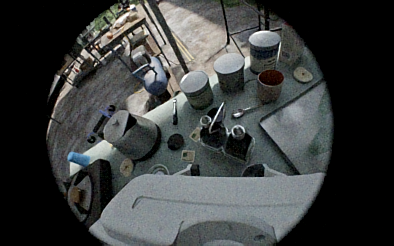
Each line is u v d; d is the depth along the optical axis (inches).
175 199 3.75
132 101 79.51
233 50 67.12
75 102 122.41
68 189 17.69
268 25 23.48
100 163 19.35
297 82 16.14
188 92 16.67
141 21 55.55
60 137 103.27
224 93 19.84
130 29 57.30
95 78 128.21
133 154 17.38
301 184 3.44
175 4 153.41
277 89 14.15
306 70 15.86
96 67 146.31
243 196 3.50
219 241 2.35
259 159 14.04
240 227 2.21
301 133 13.31
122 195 4.08
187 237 2.58
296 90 15.74
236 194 3.63
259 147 14.60
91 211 15.56
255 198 3.34
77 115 105.41
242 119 16.90
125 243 2.77
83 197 17.19
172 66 80.59
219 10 97.64
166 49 94.71
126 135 15.36
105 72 123.34
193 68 71.98
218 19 89.82
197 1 129.54
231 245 2.23
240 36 70.85
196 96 17.21
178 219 2.97
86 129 87.50
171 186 4.45
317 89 14.47
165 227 2.74
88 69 131.74
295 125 13.93
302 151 12.52
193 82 17.24
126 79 96.46
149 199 3.98
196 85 16.78
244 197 3.45
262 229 2.11
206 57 72.41
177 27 108.28
